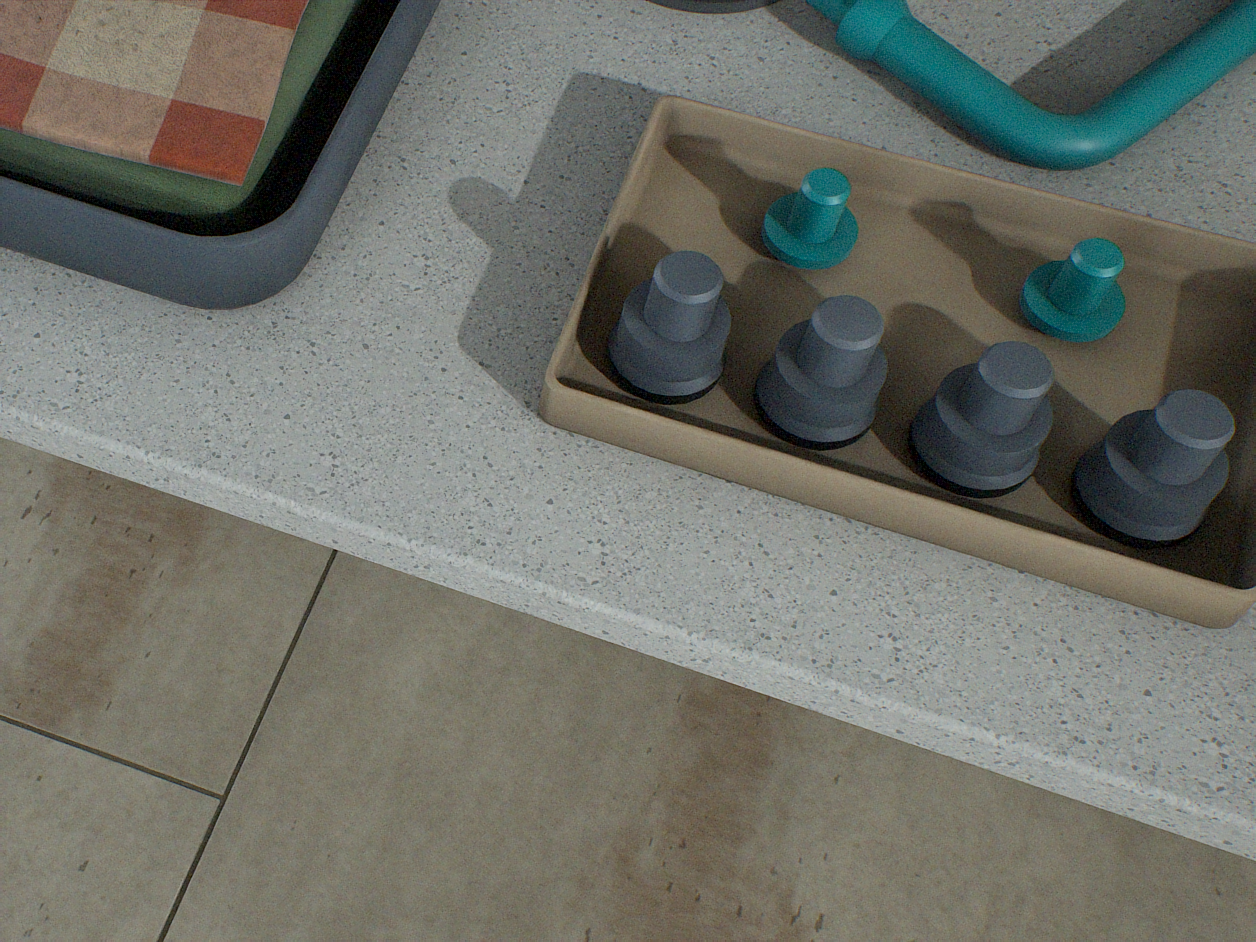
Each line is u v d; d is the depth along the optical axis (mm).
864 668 500
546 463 535
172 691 847
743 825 817
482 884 798
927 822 820
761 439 537
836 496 518
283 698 846
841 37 617
